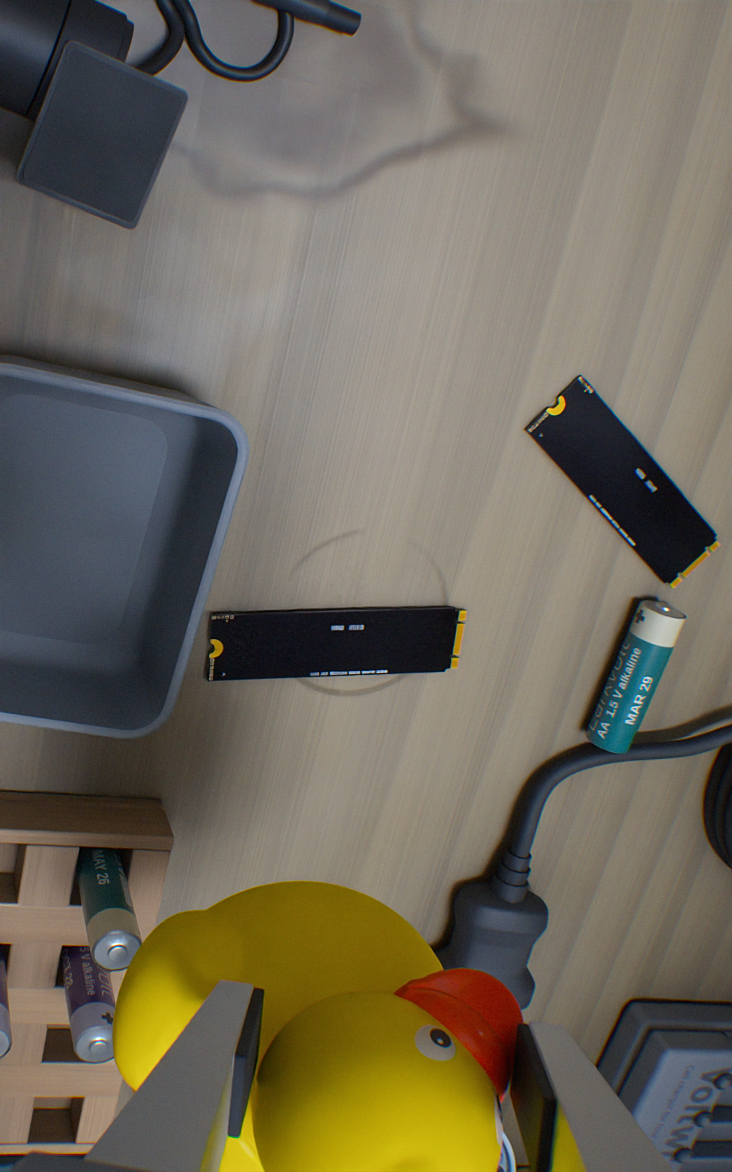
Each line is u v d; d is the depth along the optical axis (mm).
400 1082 183
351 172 305
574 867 411
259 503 338
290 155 301
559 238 321
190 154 297
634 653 366
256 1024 197
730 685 391
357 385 329
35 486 321
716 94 312
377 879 398
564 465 347
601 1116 165
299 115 297
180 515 325
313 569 349
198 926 235
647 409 346
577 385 338
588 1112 166
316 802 382
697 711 393
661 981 441
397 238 314
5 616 335
